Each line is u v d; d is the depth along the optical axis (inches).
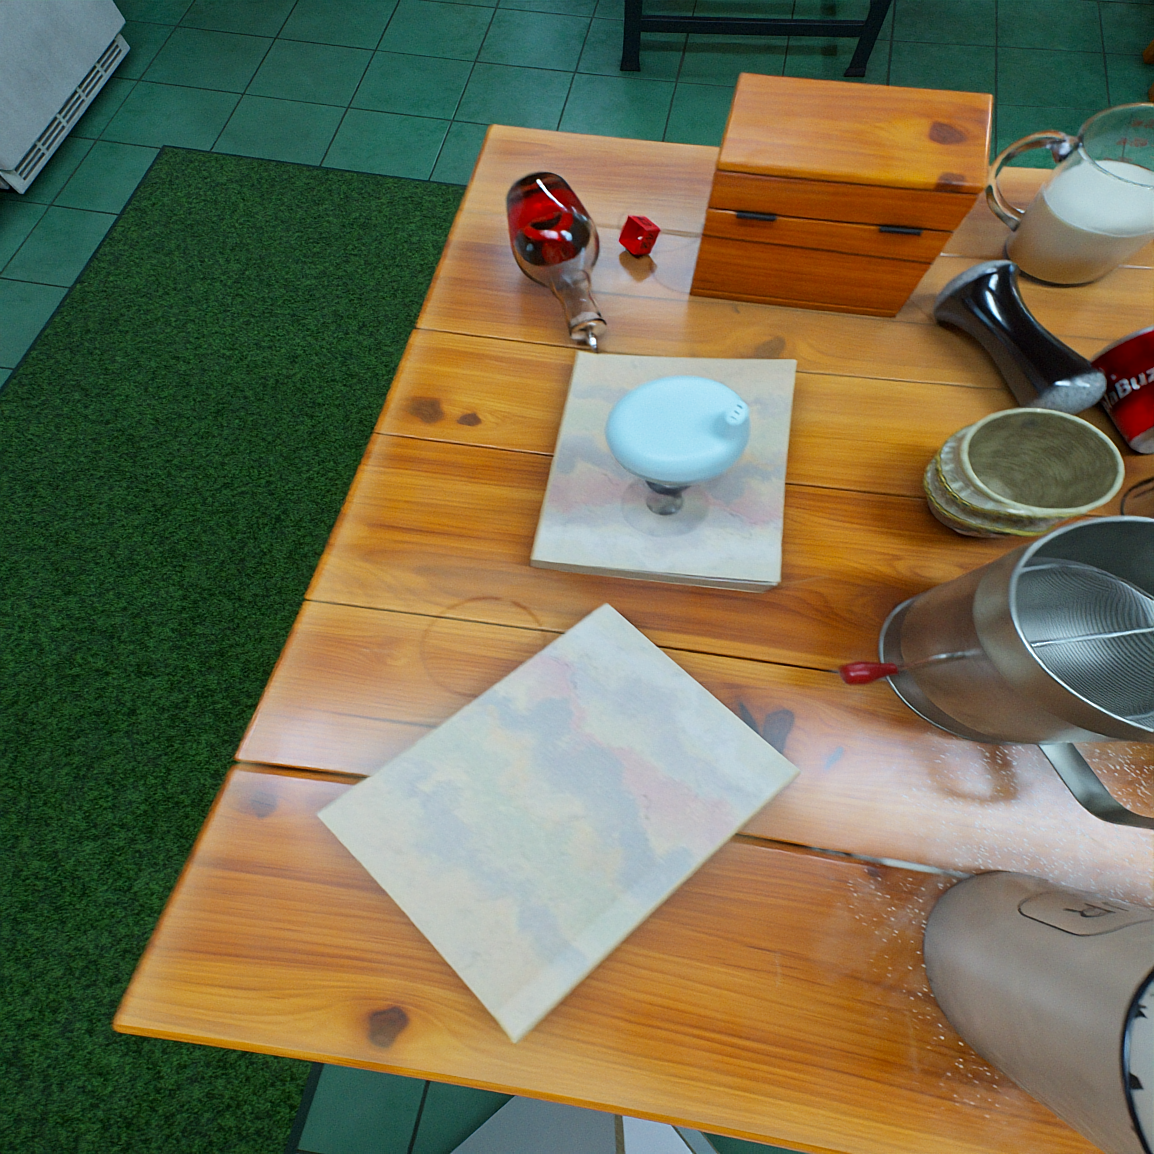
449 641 17.06
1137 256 22.40
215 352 64.48
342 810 14.18
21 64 68.01
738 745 15.12
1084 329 21.20
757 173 17.40
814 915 14.57
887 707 16.38
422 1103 41.43
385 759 15.86
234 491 58.28
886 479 19.06
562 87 80.66
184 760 49.07
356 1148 40.61
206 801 47.93
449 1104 41.36
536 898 13.86
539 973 13.41
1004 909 12.87
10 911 45.39
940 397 20.23
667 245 22.82
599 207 23.55
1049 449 17.23
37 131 70.54
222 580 54.84
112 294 67.20
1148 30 84.01
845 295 20.82
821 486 19.01
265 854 15.07
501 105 79.39
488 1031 13.77
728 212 18.65
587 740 15.08
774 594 17.59
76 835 47.17
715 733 15.21
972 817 15.39
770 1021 13.84
